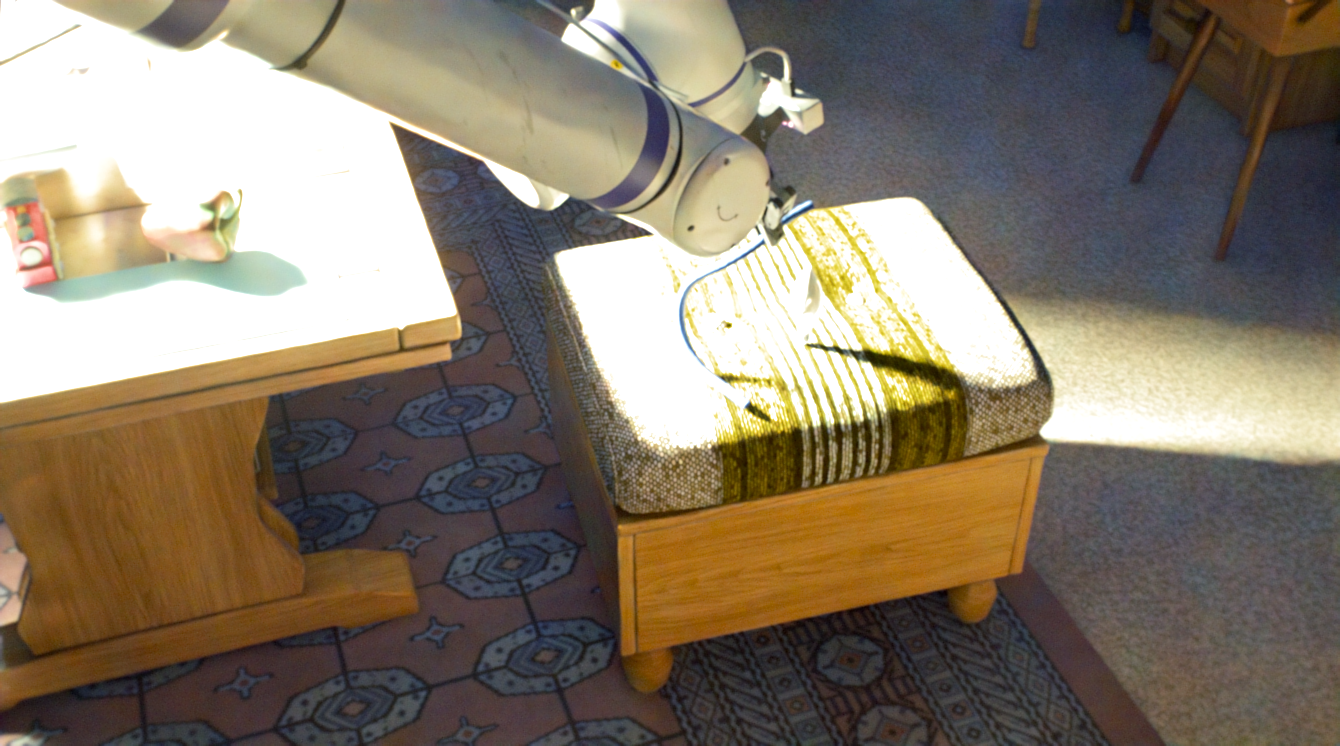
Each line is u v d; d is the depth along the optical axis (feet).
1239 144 9.214
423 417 7.140
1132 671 5.948
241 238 5.022
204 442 5.324
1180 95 8.435
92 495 5.307
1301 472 6.867
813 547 5.460
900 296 5.581
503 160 3.333
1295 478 6.835
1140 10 10.654
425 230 5.061
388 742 5.650
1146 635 6.096
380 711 5.765
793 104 4.593
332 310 4.681
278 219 5.114
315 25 2.774
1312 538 6.532
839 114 9.514
